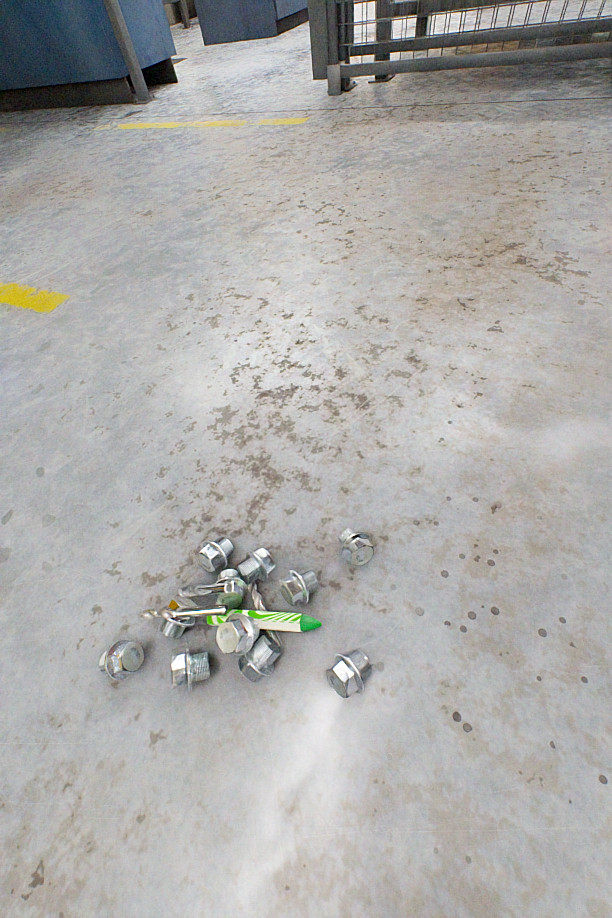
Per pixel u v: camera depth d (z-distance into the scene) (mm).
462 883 253
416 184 905
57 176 1364
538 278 626
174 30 3898
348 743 304
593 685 304
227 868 272
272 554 407
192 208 1010
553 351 525
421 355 557
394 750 298
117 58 1819
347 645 346
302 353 596
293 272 745
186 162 1251
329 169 1038
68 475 514
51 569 433
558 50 1164
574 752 283
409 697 316
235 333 652
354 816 279
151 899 268
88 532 456
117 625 385
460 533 392
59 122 1933
